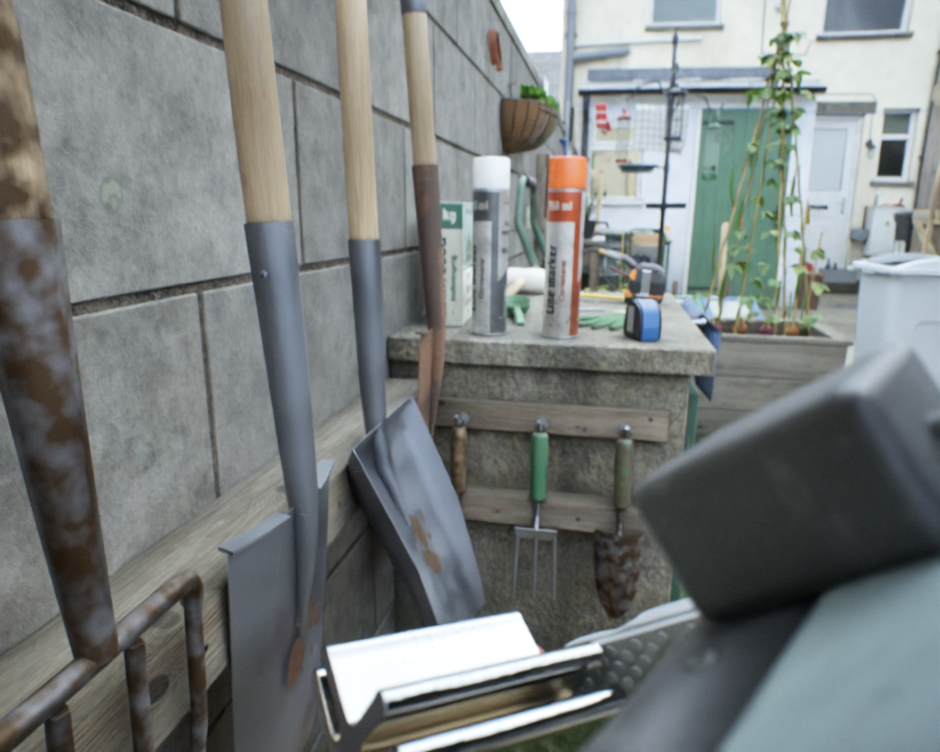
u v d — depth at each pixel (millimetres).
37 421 315
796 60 2706
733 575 88
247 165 510
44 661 426
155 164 559
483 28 1887
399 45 1170
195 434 638
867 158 8437
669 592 1209
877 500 74
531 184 2093
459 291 1275
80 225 482
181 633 468
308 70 828
